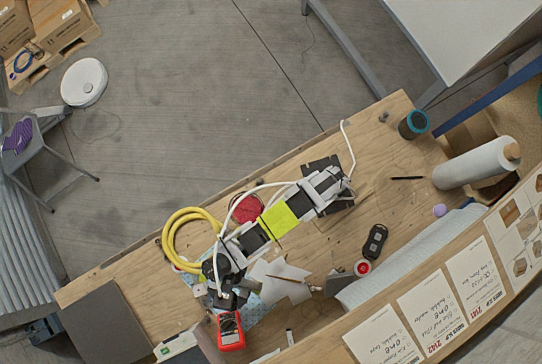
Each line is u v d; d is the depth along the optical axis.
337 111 2.129
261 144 2.098
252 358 1.103
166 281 1.135
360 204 1.173
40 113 1.673
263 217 0.810
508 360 0.501
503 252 0.618
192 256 1.147
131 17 2.220
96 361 1.043
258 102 2.132
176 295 1.129
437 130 1.357
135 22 2.213
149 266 1.141
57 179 2.064
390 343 0.596
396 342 0.596
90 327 1.060
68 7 1.868
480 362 0.561
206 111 2.124
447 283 0.611
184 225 1.160
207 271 0.823
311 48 2.185
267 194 1.175
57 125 2.113
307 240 1.157
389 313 0.604
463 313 0.603
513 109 1.070
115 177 2.068
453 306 0.605
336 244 1.155
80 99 2.054
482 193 1.483
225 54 2.175
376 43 2.197
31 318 1.395
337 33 1.962
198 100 2.133
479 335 0.659
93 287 1.128
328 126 2.116
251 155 2.089
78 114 2.122
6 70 2.024
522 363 0.462
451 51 1.129
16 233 1.668
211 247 1.149
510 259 0.616
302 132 2.110
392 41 2.202
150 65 2.166
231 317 1.080
